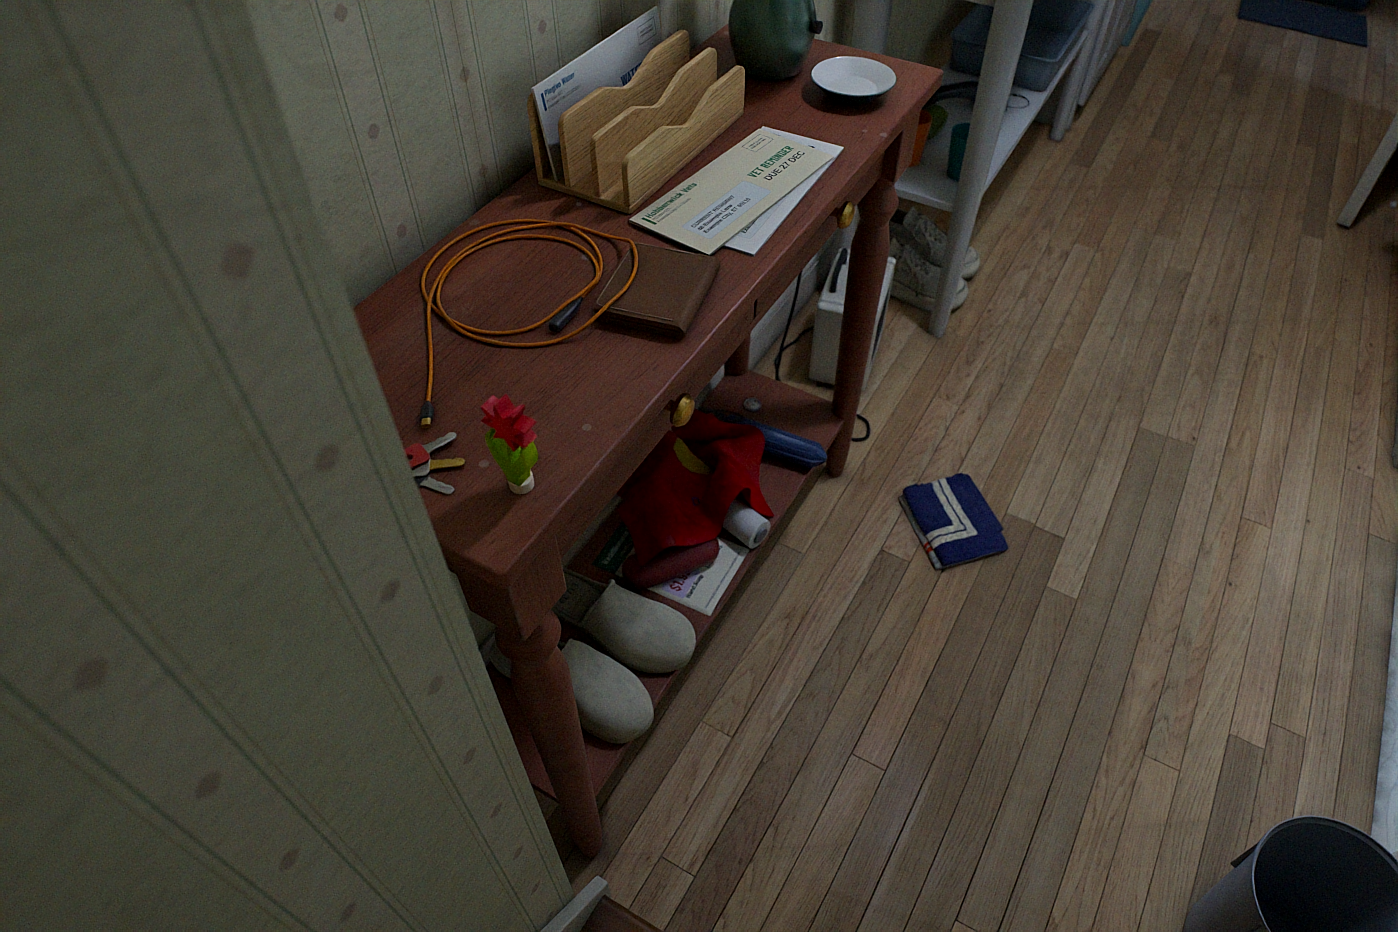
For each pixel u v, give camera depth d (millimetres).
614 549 1455
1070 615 1561
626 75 1044
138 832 392
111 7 255
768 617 1567
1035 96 2113
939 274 2083
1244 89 2845
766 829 1327
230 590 390
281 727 456
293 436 389
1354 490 1736
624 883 1278
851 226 1963
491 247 932
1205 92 2827
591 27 1048
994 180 2473
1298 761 1376
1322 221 2351
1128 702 1451
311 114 761
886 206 1300
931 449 1819
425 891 684
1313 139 2638
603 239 939
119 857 387
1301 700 1445
